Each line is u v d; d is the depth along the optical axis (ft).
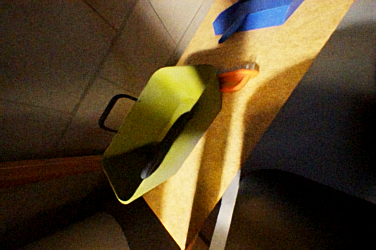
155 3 1.120
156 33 1.271
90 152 1.391
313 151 0.966
